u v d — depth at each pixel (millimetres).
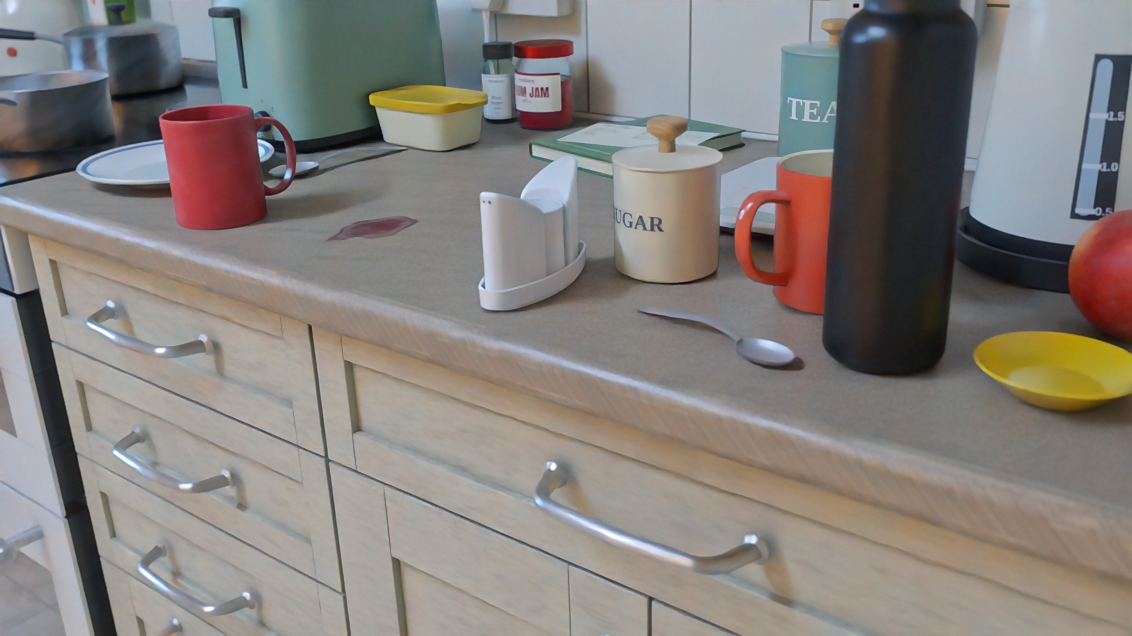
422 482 868
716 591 705
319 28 1199
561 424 747
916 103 571
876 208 598
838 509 626
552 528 787
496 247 736
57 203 1065
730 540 695
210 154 936
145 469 1076
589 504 766
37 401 1235
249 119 957
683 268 787
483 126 1345
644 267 791
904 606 627
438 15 1349
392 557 931
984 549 575
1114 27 704
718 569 653
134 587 1292
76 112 1284
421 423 858
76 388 1220
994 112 785
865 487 566
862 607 646
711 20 1223
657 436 653
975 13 1014
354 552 963
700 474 683
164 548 1202
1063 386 605
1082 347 630
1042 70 738
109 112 1338
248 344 980
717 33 1224
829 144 1057
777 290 748
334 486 950
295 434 964
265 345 963
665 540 731
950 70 567
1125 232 639
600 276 815
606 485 750
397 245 903
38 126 1267
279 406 966
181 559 1206
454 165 1159
